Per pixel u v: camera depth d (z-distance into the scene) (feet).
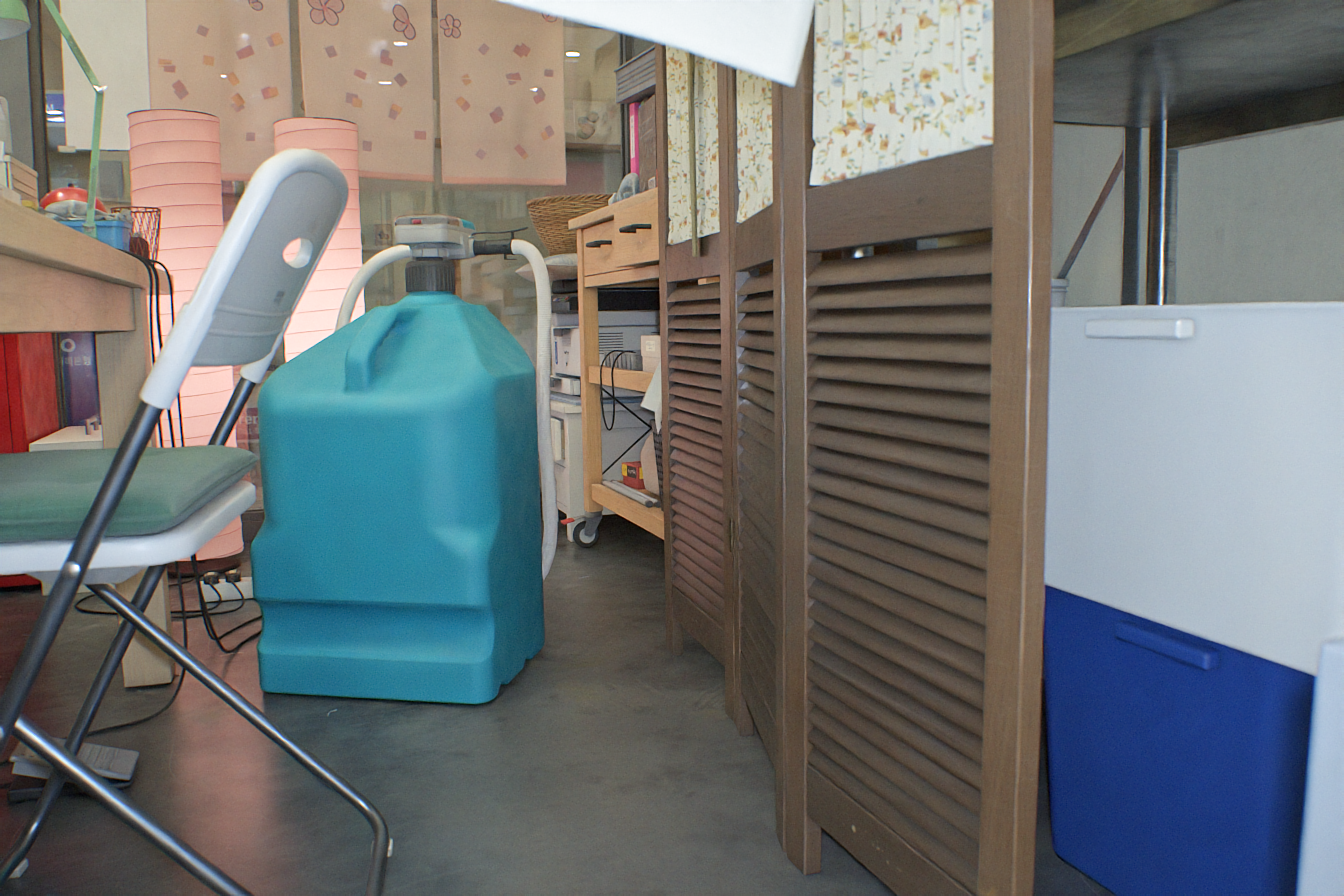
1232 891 3.109
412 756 4.980
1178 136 4.528
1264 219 4.378
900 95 3.008
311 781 4.705
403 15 9.905
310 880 3.843
